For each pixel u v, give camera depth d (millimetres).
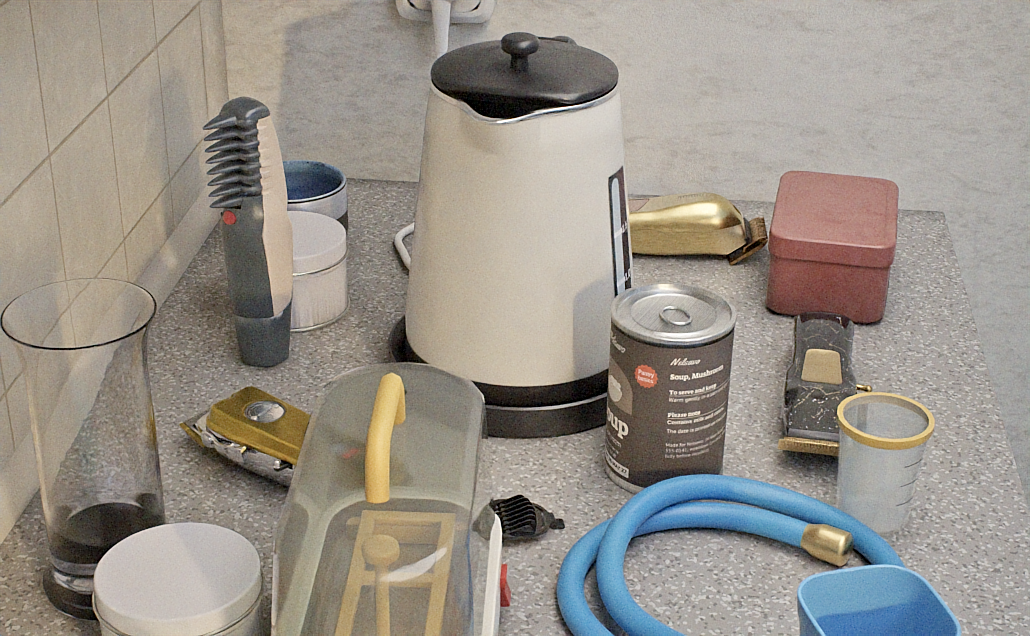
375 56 1360
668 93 1343
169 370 1114
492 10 1307
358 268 1256
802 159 1355
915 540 945
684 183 1379
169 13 1220
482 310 1017
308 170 1297
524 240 995
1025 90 1304
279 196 1073
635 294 984
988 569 921
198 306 1199
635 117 1356
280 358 1121
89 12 1058
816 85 1324
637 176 1381
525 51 985
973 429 1054
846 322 1111
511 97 980
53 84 1006
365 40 1355
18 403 985
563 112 970
